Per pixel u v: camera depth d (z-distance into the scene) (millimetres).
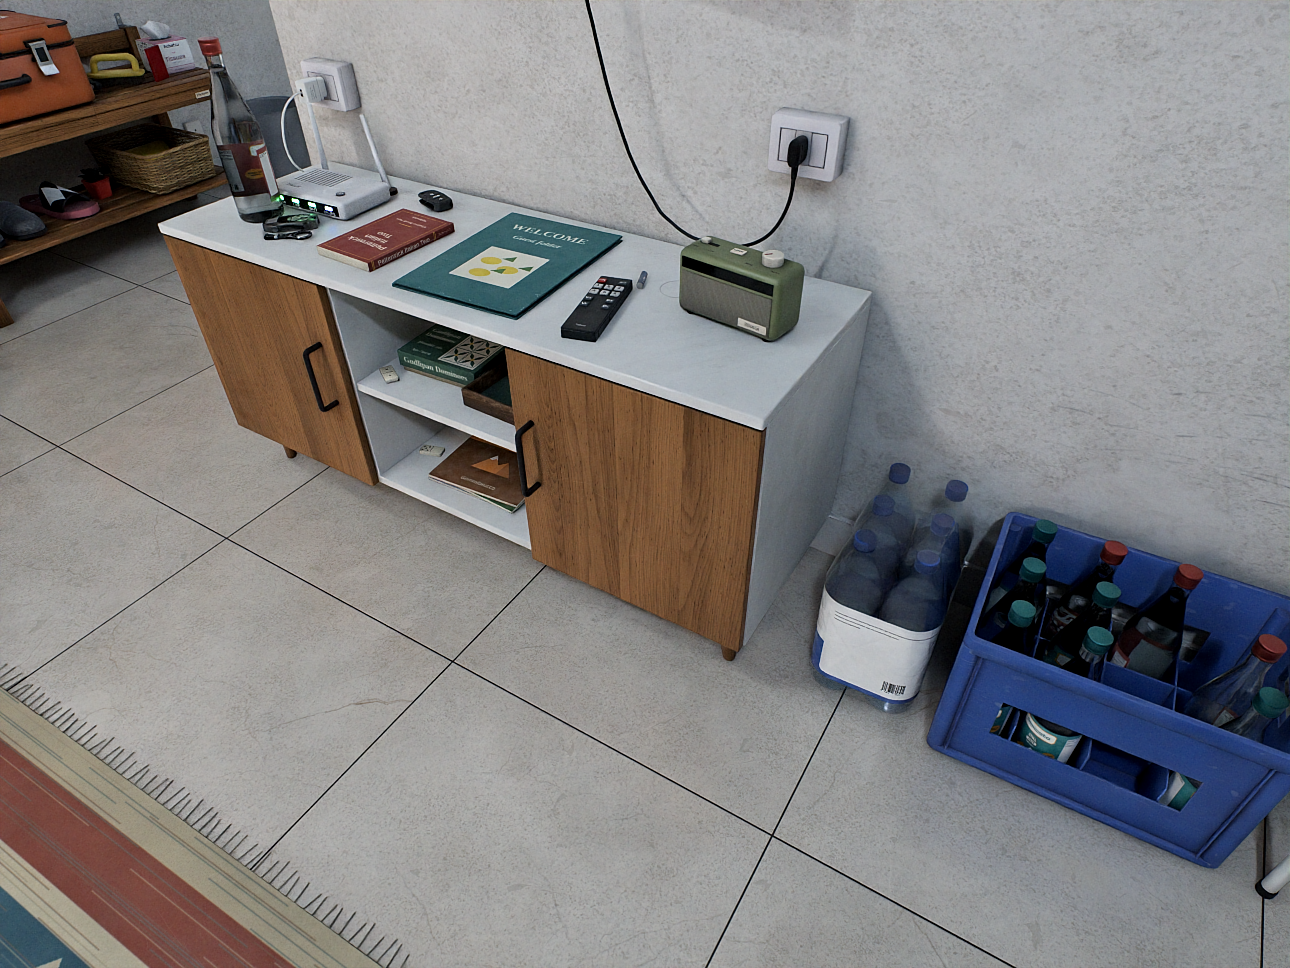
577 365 1112
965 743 1229
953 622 1472
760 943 1060
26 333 2306
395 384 1463
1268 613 1175
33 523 1692
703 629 1295
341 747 1285
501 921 1083
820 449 1298
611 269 1319
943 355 1265
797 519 1320
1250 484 1134
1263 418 1079
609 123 1346
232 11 3036
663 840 1166
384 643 1444
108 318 2370
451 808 1206
